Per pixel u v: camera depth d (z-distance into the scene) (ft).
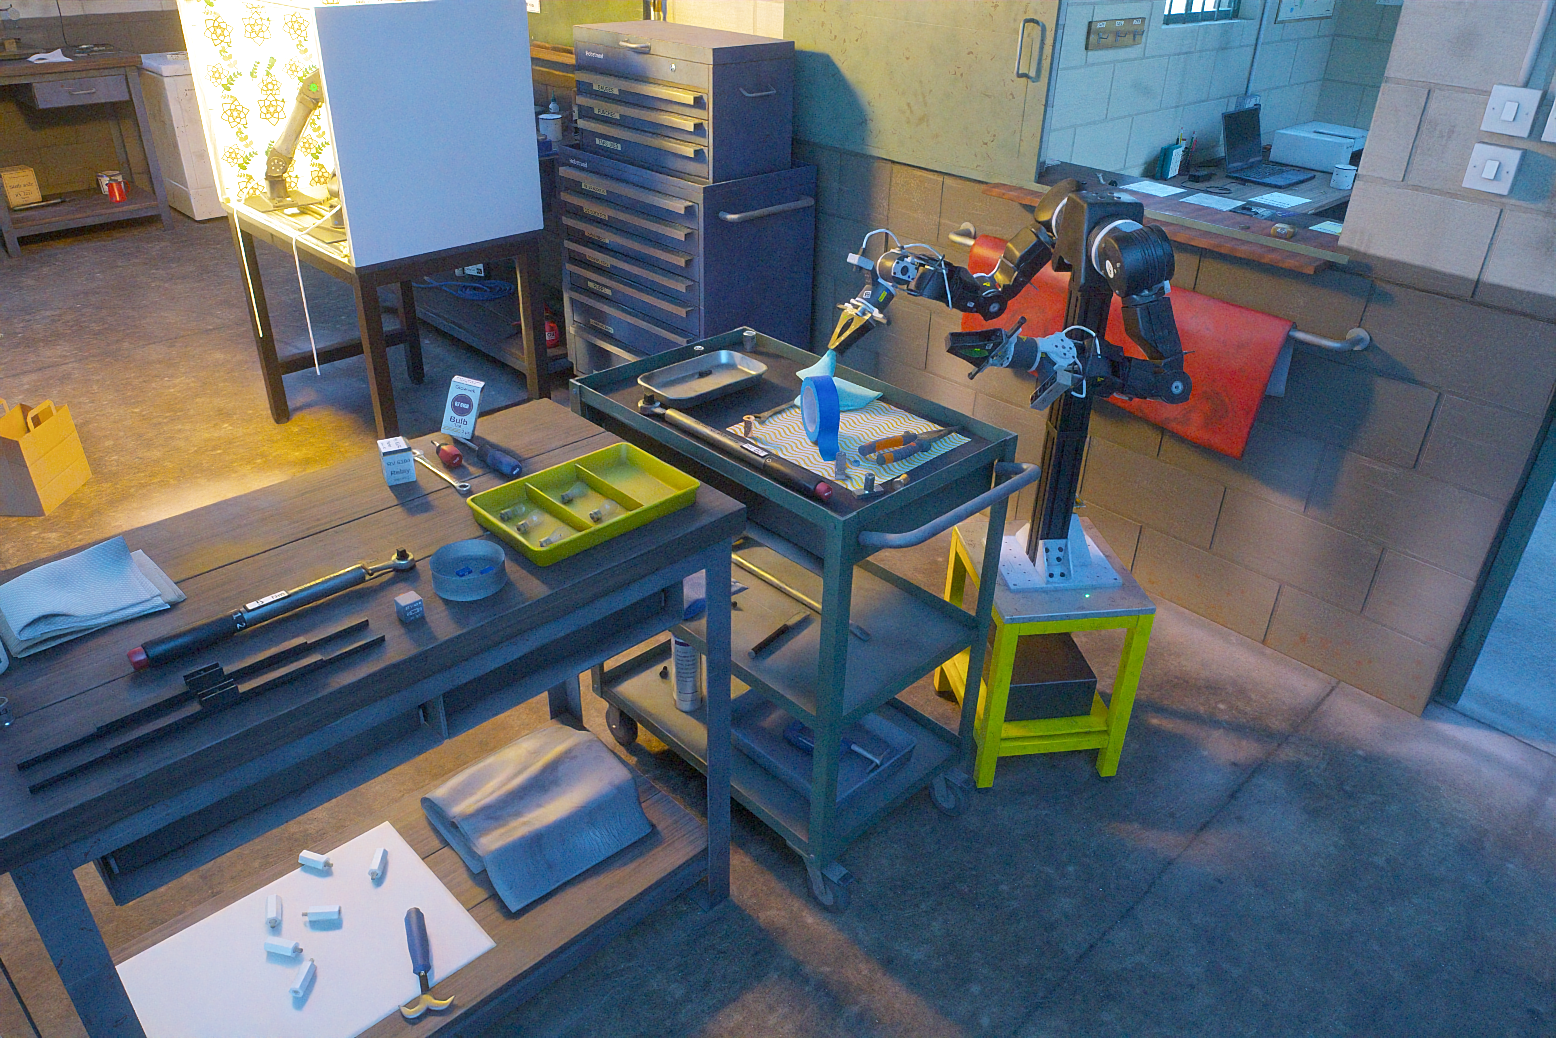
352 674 4.268
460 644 4.549
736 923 6.717
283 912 6.034
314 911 5.961
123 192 18.971
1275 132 15.014
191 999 5.536
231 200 11.403
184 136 18.874
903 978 6.407
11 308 15.697
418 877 6.285
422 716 4.961
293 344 14.746
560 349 13.445
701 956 6.499
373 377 10.142
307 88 10.451
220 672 4.127
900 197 10.595
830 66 10.559
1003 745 7.544
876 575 7.458
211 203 19.608
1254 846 7.382
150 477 11.404
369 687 4.302
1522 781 7.996
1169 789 7.841
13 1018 5.960
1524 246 7.019
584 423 6.309
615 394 6.741
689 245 10.551
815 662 6.618
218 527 5.192
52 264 17.505
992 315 7.002
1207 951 6.625
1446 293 7.457
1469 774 8.050
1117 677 7.491
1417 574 8.240
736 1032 6.069
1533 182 6.863
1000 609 7.042
